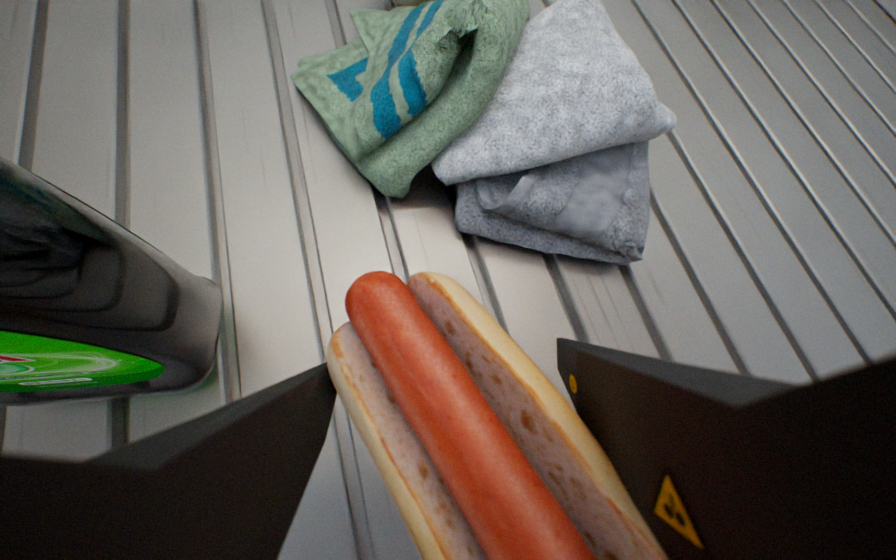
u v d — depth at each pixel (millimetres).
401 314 89
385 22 285
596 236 240
